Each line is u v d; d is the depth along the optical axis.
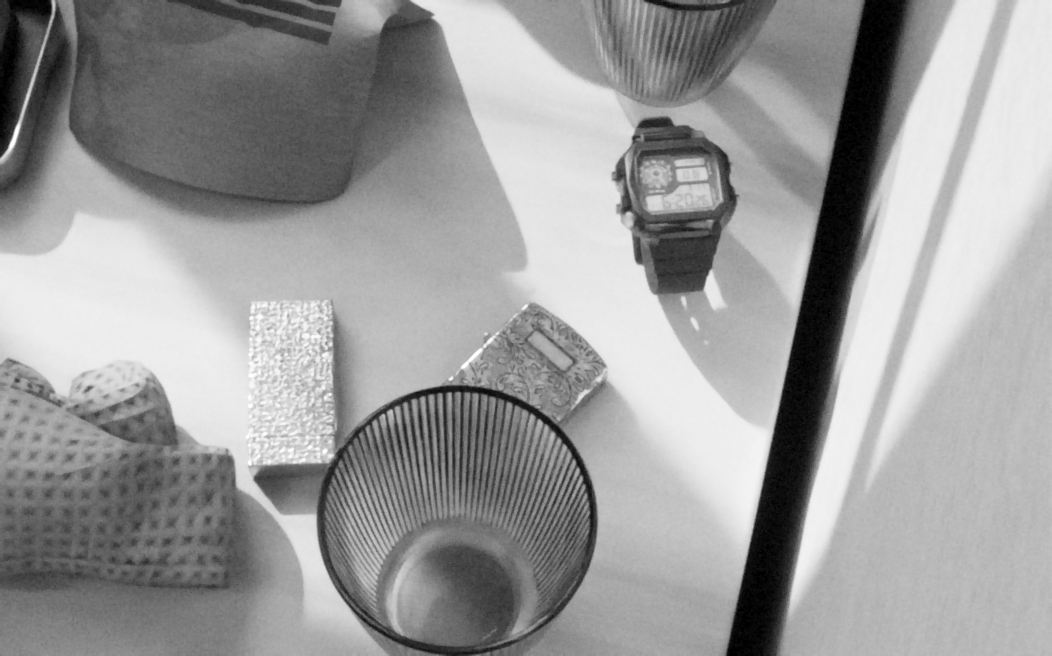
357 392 0.670
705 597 0.643
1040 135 0.392
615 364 0.679
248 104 0.678
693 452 0.665
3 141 0.707
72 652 0.627
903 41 0.758
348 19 0.665
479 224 0.701
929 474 0.427
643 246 0.695
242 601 0.636
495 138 0.717
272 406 0.653
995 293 0.399
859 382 0.614
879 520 0.489
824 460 0.664
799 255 0.700
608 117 0.723
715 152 0.659
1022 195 0.396
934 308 0.485
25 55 0.723
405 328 0.682
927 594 0.392
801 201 0.710
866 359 0.611
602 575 0.645
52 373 0.669
